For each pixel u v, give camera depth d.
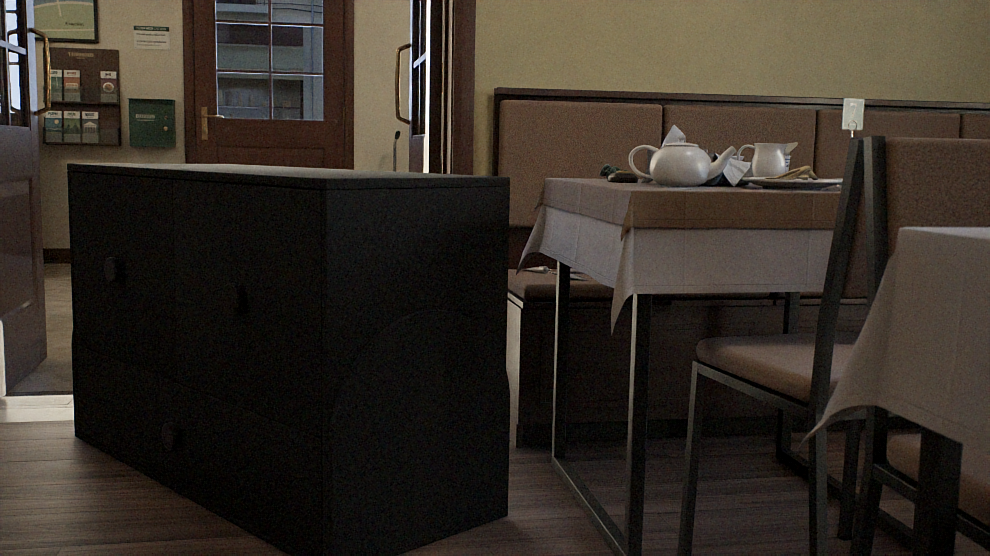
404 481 1.947
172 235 2.199
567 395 2.681
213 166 2.550
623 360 2.699
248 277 1.977
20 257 3.322
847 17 3.183
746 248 1.822
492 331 2.103
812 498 1.557
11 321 3.194
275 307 1.913
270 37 6.854
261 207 1.922
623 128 3.004
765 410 2.804
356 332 1.841
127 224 2.362
